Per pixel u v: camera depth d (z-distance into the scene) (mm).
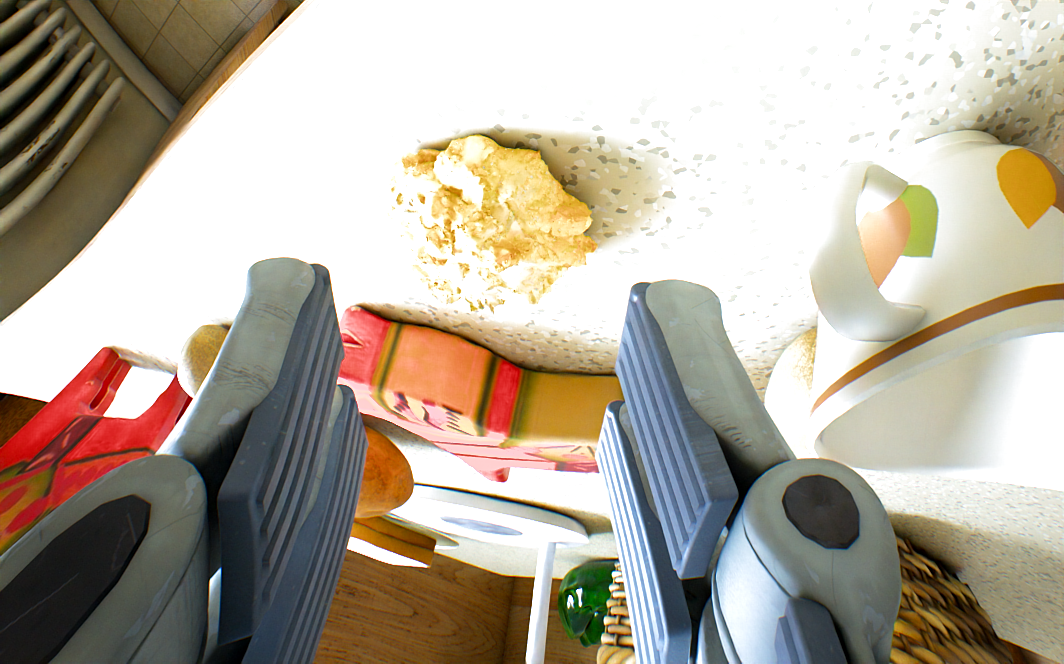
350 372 198
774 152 155
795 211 166
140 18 1210
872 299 90
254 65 167
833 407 101
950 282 99
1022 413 121
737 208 167
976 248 101
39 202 920
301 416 66
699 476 59
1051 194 106
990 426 123
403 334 218
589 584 518
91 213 994
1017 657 693
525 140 163
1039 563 343
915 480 305
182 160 195
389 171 177
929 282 102
